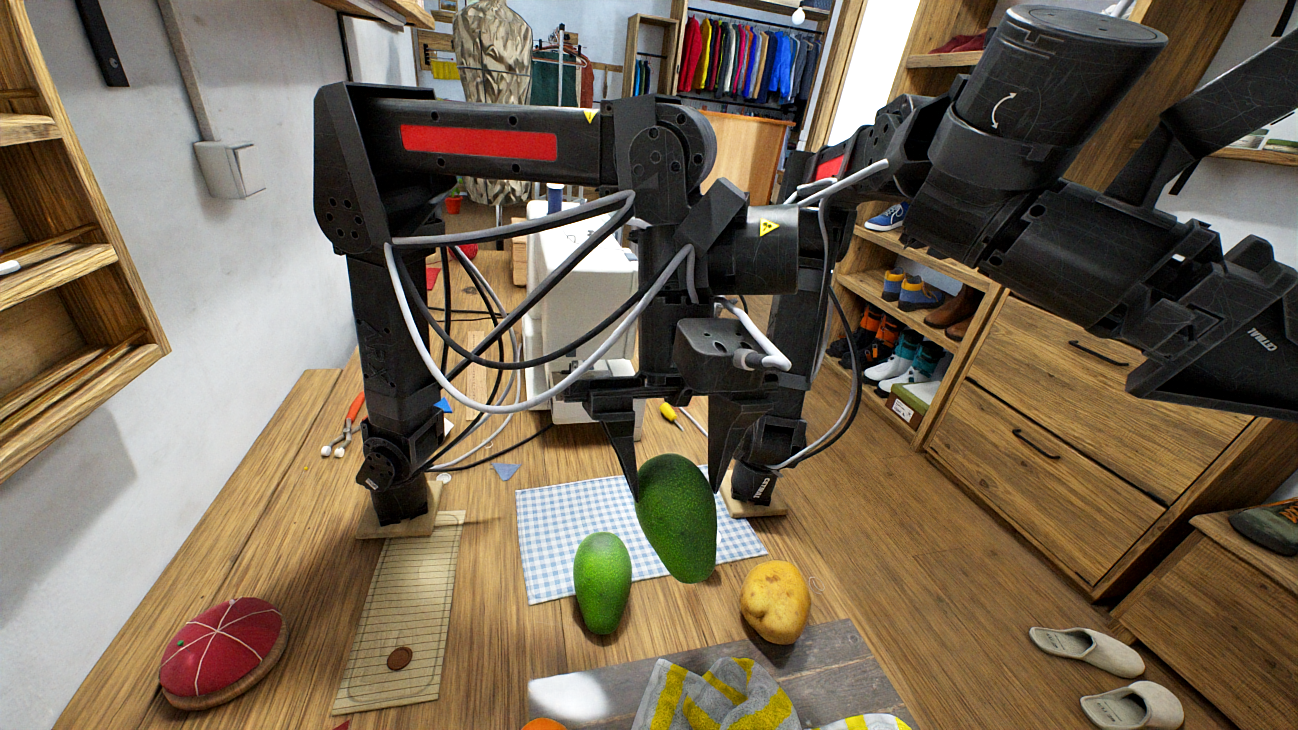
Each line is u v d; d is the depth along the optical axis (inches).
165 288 20.00
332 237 14.66
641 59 207.28
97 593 16.57
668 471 14.05
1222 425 46.57
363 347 17.39
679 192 11.53
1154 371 7.51
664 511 13.54
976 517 69.72
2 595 13.48
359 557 20.79
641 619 19.82
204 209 22.64
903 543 63.73
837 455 79.04
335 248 15.53
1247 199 54.21
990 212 9.44
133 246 18.40
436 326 13.06
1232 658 46.11
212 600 18.62
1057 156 8.64
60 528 15.29
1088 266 8.62
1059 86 7.89
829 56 121.76
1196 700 49.73
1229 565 46.15
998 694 47.74
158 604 18.18
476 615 19.16
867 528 65.40
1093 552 57.01
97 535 16.60
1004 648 52.13
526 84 61.24
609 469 27.57
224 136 24.39
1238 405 7.47
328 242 37.98
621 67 206.28
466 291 47.61
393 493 21.02
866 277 99.61
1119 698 48.11
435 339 38.48
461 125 12.64
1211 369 7.79
